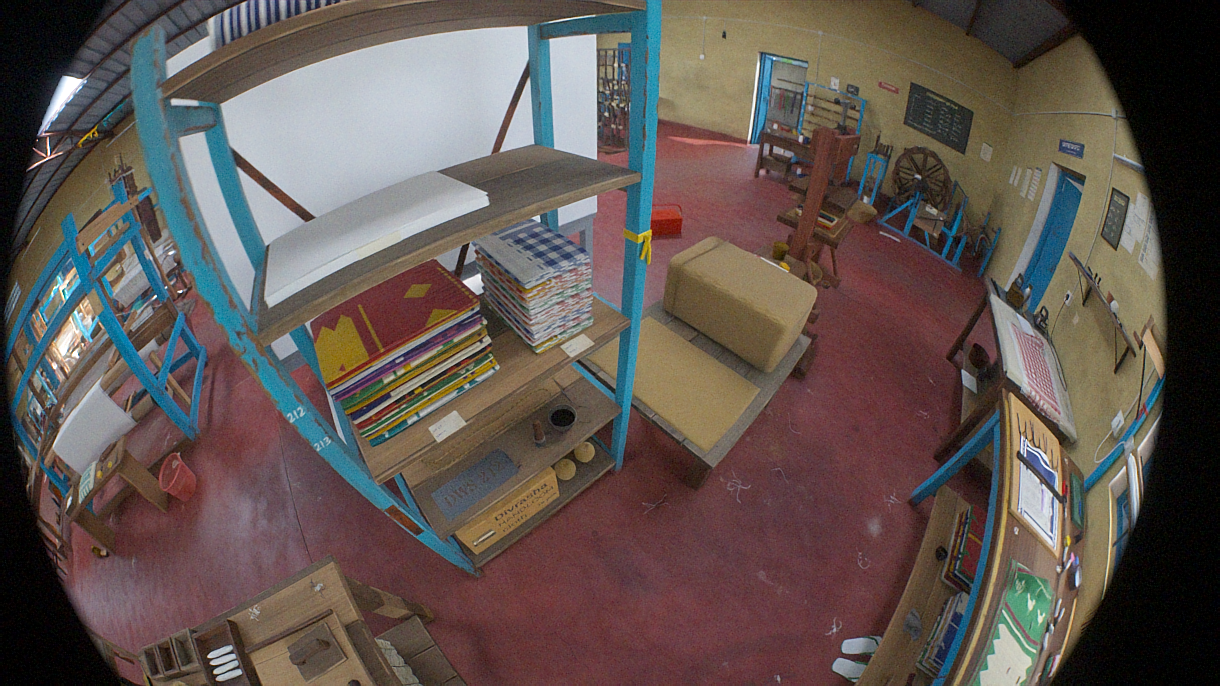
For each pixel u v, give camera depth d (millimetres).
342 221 515
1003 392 734
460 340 677
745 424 1219
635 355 1036
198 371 1712
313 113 633
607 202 3737
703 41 5685
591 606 1102
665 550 1262
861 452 1489
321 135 682
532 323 783
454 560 955
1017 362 853
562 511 1405
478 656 929
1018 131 1712
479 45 821
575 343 860
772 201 3955
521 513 1178
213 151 340
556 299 782
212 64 141
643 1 434
